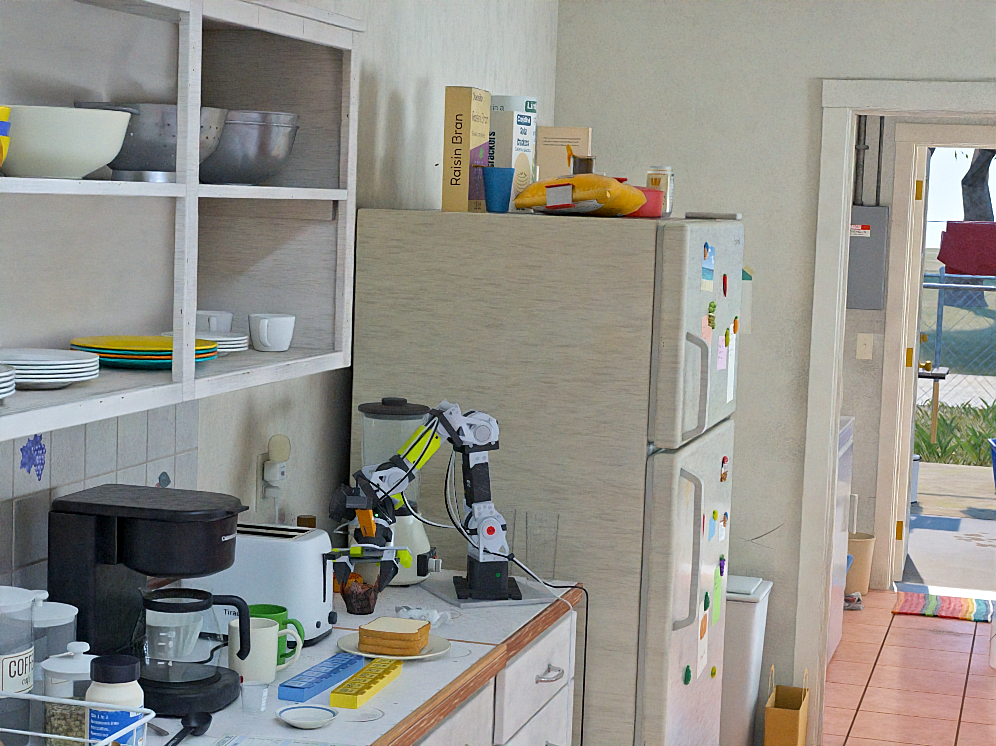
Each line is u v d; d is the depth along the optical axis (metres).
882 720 6.333
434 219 4.060
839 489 6.808
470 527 3.753
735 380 4.637
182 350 2.744
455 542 4.108
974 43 5.507
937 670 7.052
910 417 8.572
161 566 2.815
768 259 5.730
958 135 8.245
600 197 4.042
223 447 3.636
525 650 3.590
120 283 3.179
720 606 4.631
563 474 4.026
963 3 5.506
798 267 5.706
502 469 4.063
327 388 4.149
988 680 6.926
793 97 5.668
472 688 3.177
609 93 5.826
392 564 3.608
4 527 2.865
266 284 3.428
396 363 4.112
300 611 3.275
